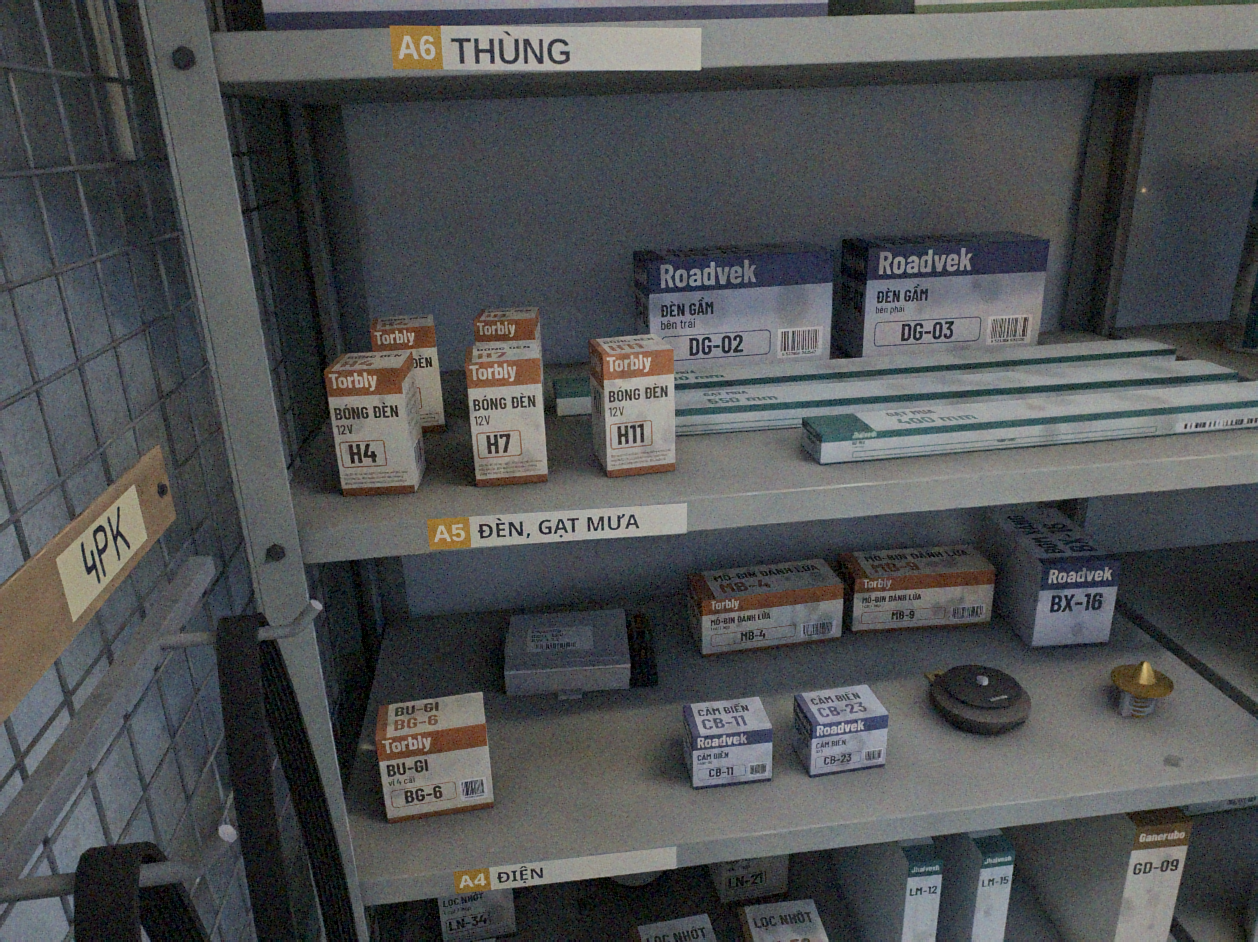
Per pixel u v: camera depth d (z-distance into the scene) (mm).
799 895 1152
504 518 669
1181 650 1054
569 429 848
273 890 517
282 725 581
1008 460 731
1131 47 610
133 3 621
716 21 573
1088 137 1079
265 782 507
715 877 1155
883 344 1011
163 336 953
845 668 1034
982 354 950
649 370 703
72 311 761
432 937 1112
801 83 880
